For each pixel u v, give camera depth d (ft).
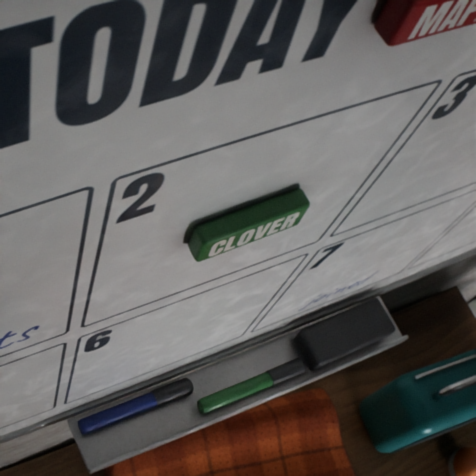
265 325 2.420
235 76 0.943
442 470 3.223
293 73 0.991
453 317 3.546
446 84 1.217
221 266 1.653
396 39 0.913
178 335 2.074
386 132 1.312
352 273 2.245
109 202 1.141
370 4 0.898
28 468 3.175
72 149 0.957
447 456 3.251
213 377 2.532
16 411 2.148
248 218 1.359
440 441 3.280
